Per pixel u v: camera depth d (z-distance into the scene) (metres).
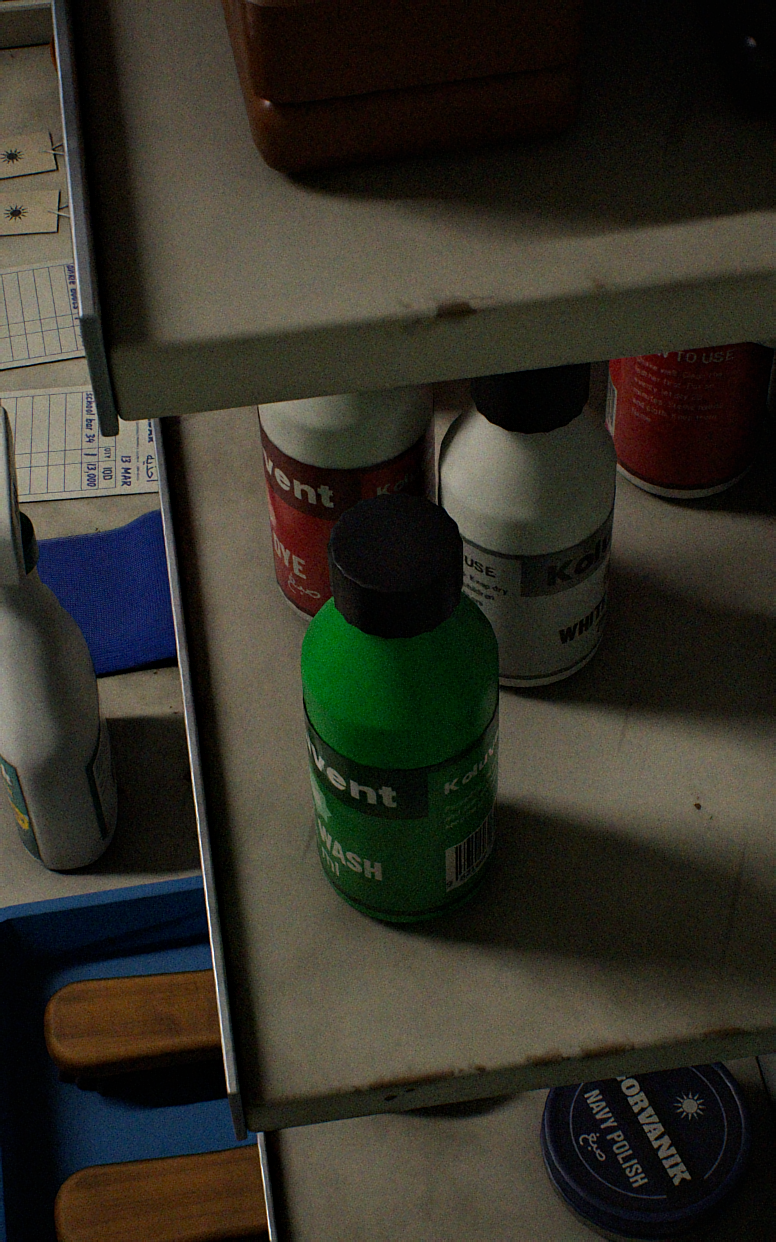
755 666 0.596
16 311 1.467
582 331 0.333
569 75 0.339
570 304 0.329
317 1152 0.777
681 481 0.624
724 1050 0.532
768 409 0.658
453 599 0.467
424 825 0.508
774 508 0.632
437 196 0.342
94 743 1.129
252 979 0.539
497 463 0.532
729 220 0.337
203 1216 1.008
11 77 1.633
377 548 0.461
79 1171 1.027
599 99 0.356
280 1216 0.763
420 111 0.338
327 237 0.337
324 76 0.328
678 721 0.585
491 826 0.533
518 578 0.552
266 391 0.333
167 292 0.330
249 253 0.335
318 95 0.331
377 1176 0.771
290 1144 0.780
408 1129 0.782
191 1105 1.092
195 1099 1.094
